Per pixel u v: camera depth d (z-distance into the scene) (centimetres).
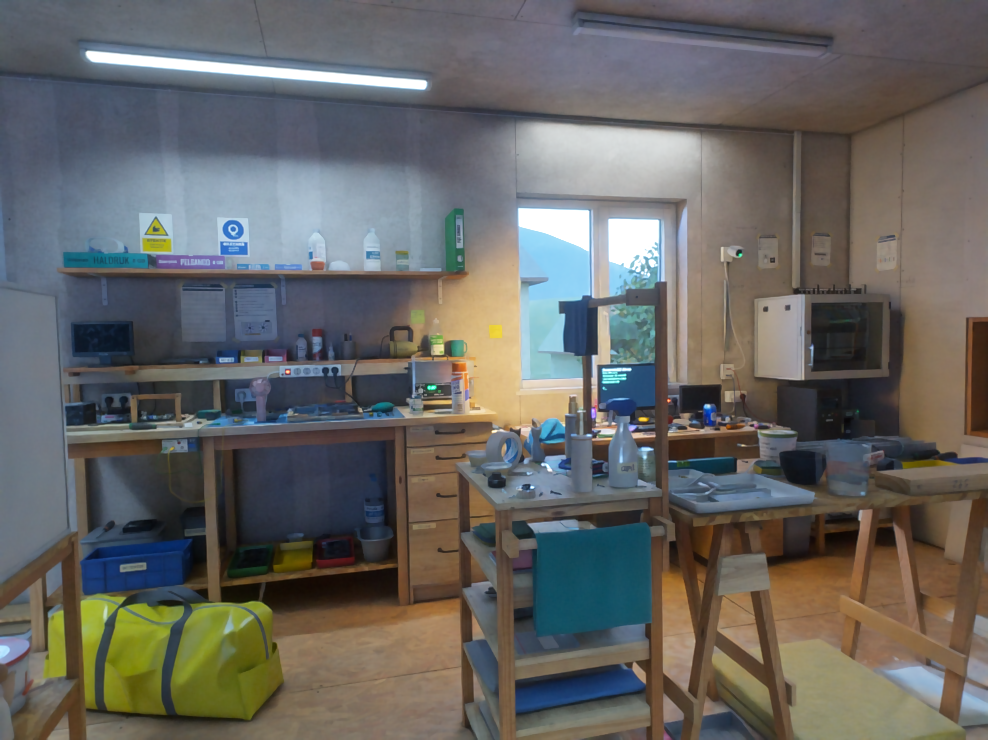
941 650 202.9
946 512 371.2
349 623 289.9
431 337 355.5
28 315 167.9
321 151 345.8
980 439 350.5
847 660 230.4
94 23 262.4
